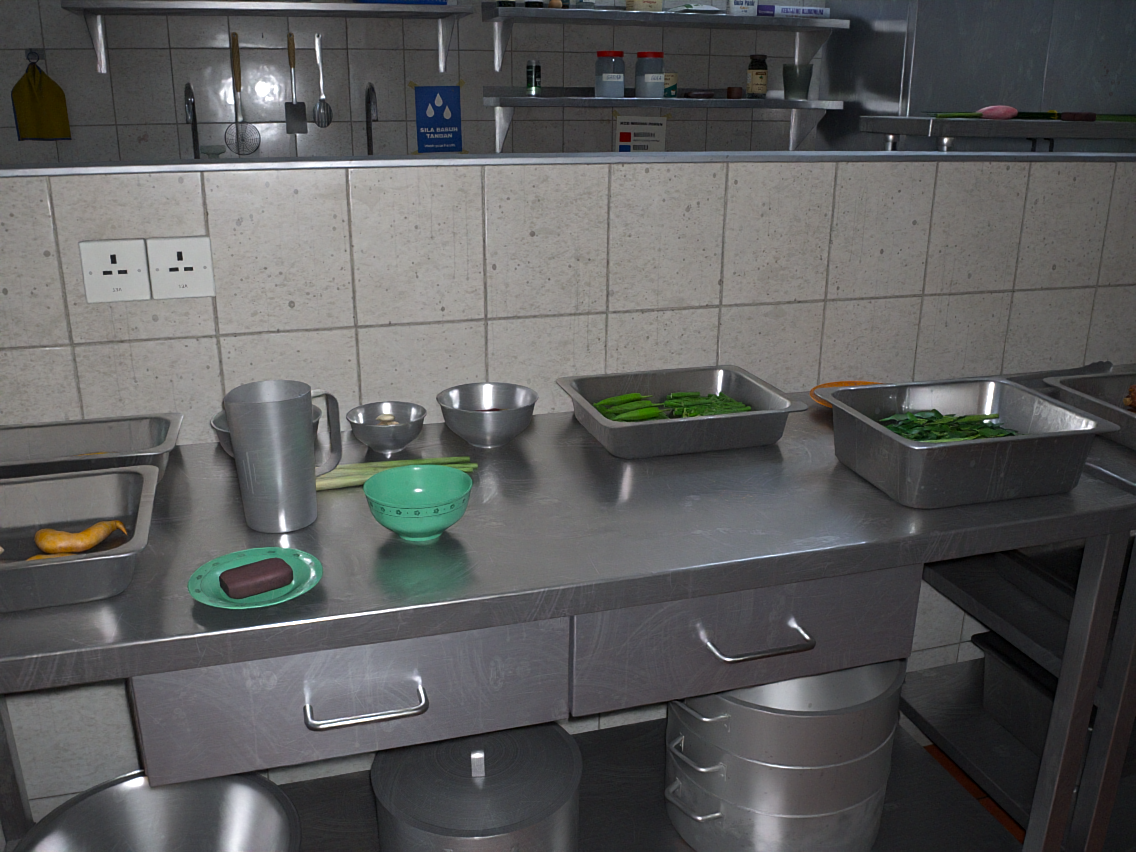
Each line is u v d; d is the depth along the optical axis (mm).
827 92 4007
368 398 1542
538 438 1509
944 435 1349
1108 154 1842
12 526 1158
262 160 1411
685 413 1531
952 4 3443
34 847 1354
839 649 1213
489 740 1449
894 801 1650
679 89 3895
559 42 3714
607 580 1071
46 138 3288
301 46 3460
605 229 1569
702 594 1112
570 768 1421
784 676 1200
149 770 996
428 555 1123
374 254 1477
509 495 1294
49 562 953
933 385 1453
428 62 3601
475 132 3728
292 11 3205
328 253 1457
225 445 1341
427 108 3648
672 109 3920
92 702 1562
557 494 1298
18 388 1388
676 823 1574
